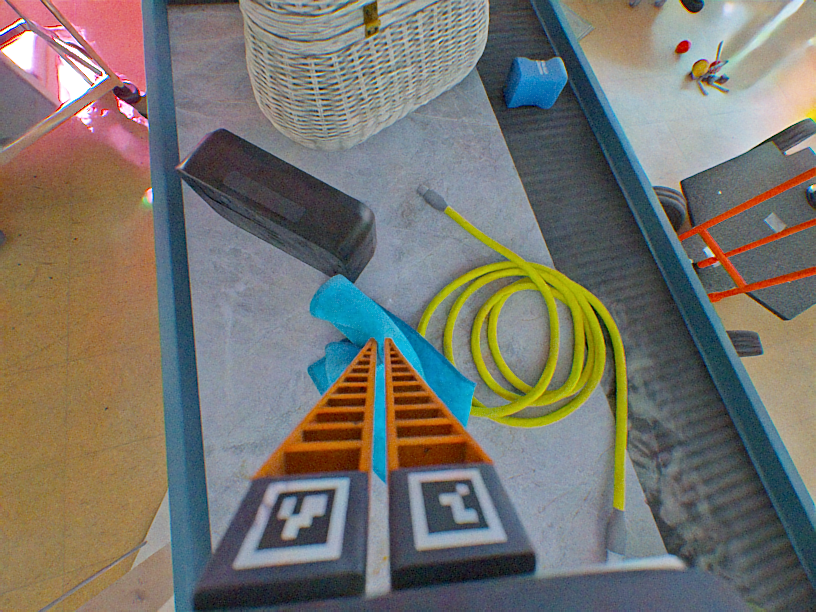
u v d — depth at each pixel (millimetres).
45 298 992
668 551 248
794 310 1073
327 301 174
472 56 317
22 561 812
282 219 206
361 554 52
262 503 61
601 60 1615
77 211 1080
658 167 1455
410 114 337
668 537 250
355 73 248
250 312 260
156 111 278
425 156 324
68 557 825
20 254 1020
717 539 254
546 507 245
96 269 1035
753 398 269
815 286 1112
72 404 921
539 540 238
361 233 216
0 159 911
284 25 206
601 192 340
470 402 235
